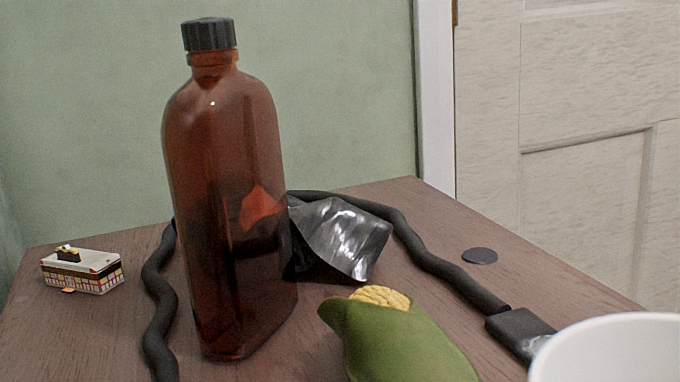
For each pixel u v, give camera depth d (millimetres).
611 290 430
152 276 483
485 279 461
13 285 520
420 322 297
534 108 861
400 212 575
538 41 831
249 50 699
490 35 802
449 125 806
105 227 702
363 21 736
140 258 553
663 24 897
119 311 460
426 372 266
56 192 673
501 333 376
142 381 372
